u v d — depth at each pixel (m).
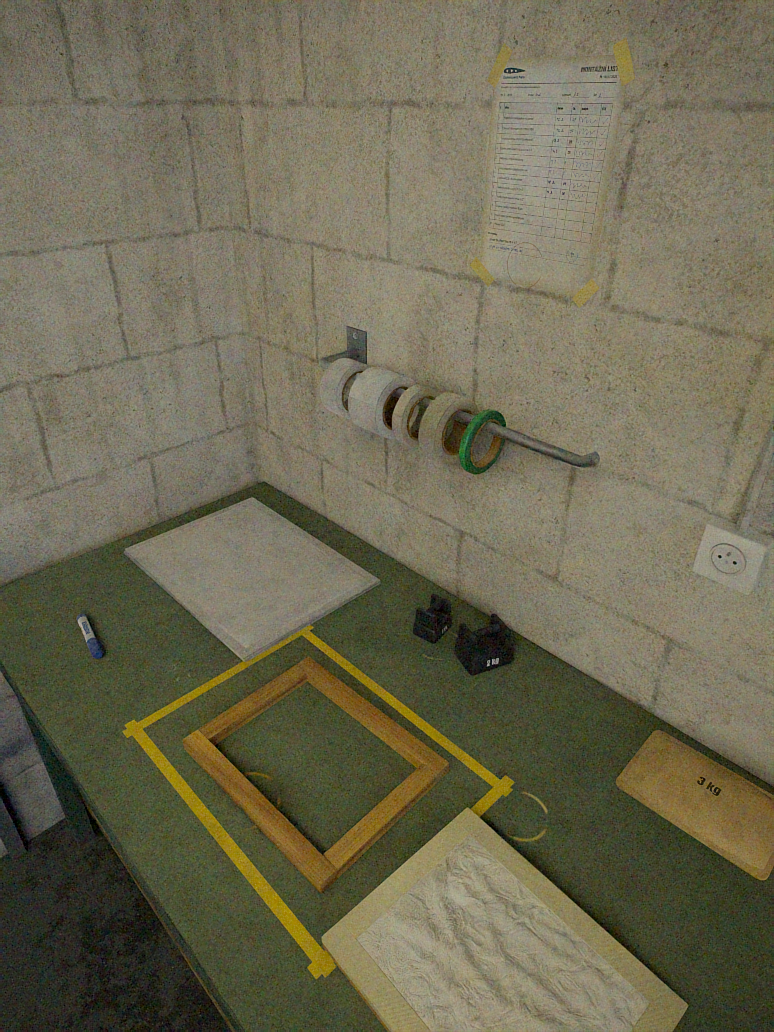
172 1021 1.483
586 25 0.846
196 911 0.874
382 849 0.948
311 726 1.135
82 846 1.824
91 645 1.274
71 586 1.459
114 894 1.720
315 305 1.441
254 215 1.481
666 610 1.077
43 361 1.387
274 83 1.286
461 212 1.084
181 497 1.759
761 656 0.987
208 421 1.726
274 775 1.051
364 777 1.049
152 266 1.469
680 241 0.859
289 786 1.035
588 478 1.094
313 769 1.061
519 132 0.961
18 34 1.152
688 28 0.769
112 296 1.434
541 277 1.020
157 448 1.652
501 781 1.044
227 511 1.700
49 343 1.382
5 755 1.688
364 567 1.525
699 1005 0.786
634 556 1.084
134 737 1.112
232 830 0.971
